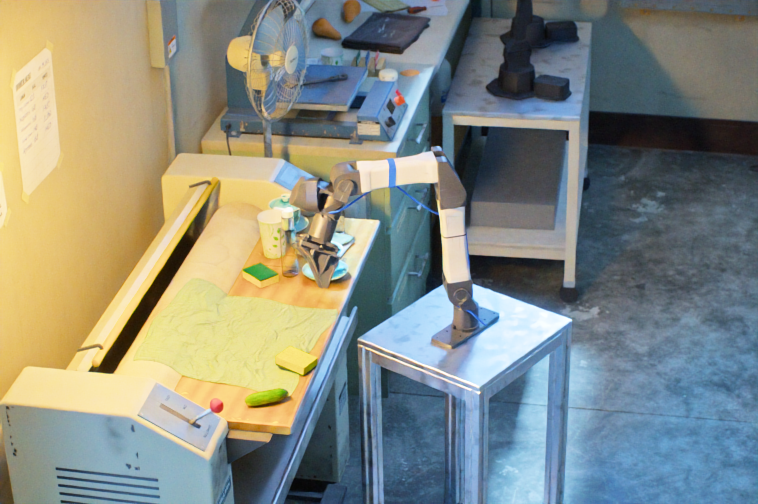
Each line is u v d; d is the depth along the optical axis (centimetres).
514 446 515.6
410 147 538.4
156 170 473.1
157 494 355.2
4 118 362.4
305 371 377.1
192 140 505.7
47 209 392.4
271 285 416.3
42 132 385.0
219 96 531.1
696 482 495.5
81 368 365.8
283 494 387.5
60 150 397.8
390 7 615.9
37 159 383.3
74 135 406.3
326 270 379.0
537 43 623.6
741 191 676.3
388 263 518.9
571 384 547.0
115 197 440.2
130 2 438.9
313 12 615.2
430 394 543.7
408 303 557.5
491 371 384.9
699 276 611.6
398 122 516.0
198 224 459.6
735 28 682.1
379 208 510.0
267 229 424.2
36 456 357.2
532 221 597.6
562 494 429.2
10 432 355.5
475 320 399.0
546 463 424.4
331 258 379.1
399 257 532.8
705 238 639.0
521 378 551.1
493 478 500.6
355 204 504.6
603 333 576.1
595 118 713.4
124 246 450.5
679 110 704.4
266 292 413.1
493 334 400.0
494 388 385.2
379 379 405.3
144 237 467.0
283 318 400.7
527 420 528.5
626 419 527.5
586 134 665.7
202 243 430.9
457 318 398.7
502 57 613.4
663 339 571.5
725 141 706.1
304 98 505.3
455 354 392.1
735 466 502.2
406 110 527.8
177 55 483.8
